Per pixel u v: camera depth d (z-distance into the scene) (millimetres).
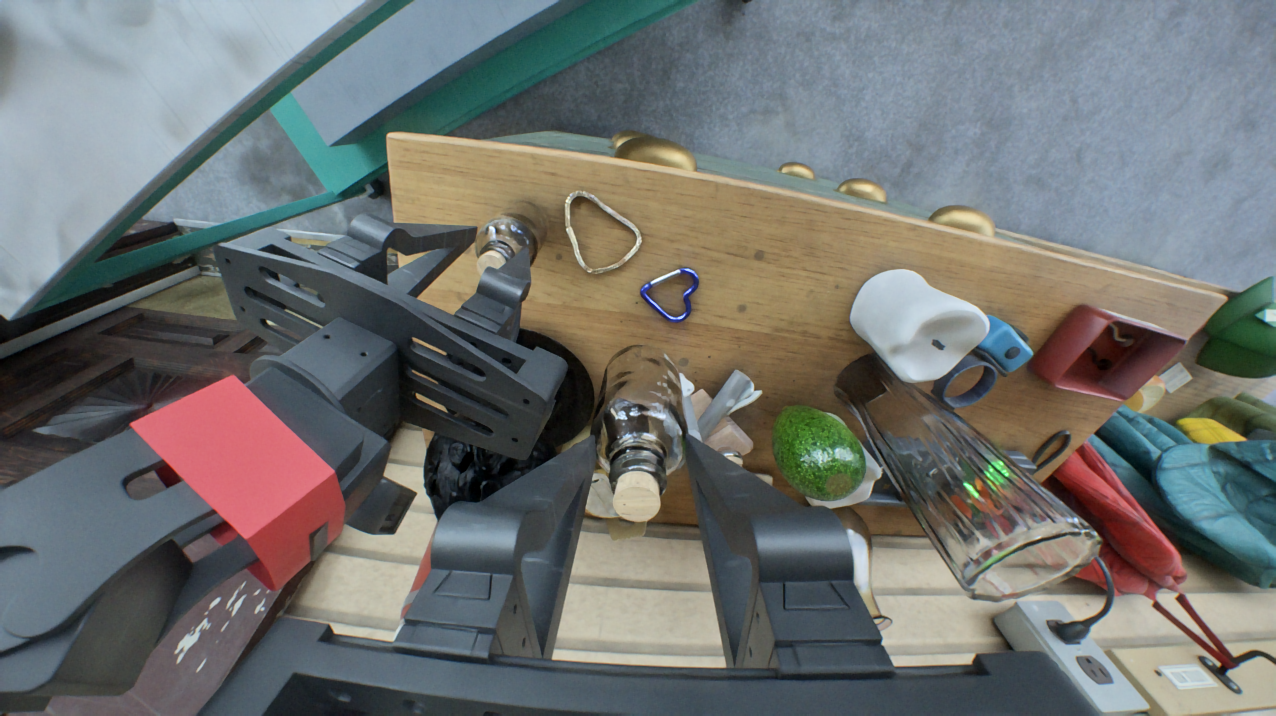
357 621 358
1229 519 479
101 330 868
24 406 638
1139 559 420
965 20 833
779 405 394
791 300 331
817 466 285
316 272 132
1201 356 792
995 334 316
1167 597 483
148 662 269
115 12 221
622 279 323
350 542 423
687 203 289
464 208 291
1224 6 778
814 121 970
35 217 294
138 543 66
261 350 923
